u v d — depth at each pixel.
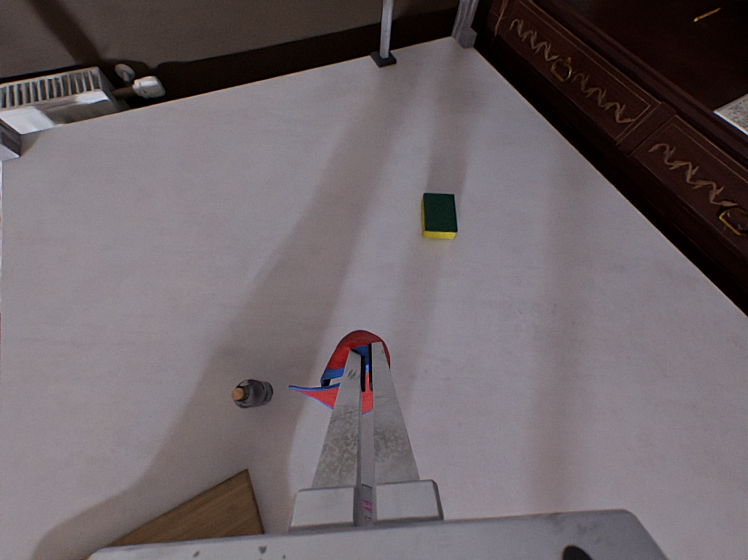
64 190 0.587
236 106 0.717
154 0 0.717
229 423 0.433
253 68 0.940
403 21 1.031
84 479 0.397
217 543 0.067
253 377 0.462
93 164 0.618
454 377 0.479
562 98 0.893
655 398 0.484
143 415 0.431
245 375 0.462
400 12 1.000
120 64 0.787
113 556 0.066
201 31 0.805
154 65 0.822
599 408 0.472
